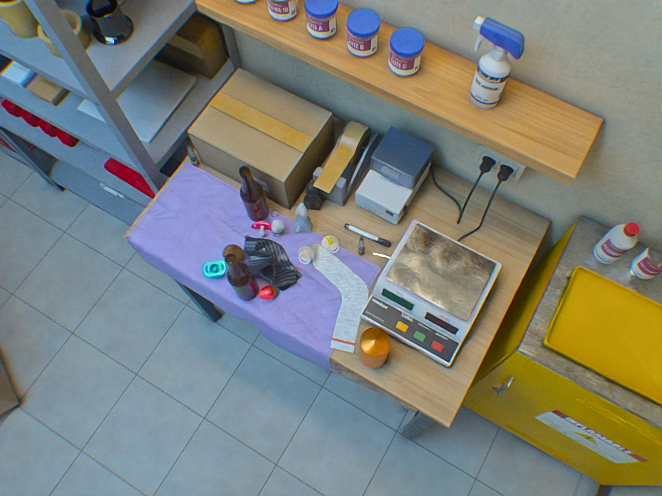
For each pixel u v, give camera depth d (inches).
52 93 64.11
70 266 95.20
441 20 45.32
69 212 99.12
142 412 85.92
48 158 97.99
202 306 82.88
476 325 56.09
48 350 89.73
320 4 45.64
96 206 99.52
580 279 53.98
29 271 94.93
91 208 99.38
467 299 53.36
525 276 74.25
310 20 46.31
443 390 53.70
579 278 54.02
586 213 56.25
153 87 65.15
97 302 92.72
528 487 81.37
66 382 87.77
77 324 91.32
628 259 54.84
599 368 50.72
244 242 59.75
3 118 80.88
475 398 75.43
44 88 64.39
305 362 88.60
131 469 82.82
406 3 45.78
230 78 60.30
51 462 83.30
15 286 93.92
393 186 58.85
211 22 62.07
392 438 84.13
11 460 83.46
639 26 36.86
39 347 89.93
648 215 51.65
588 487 81.30
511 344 56.73
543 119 44.75
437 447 83.58
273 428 84.84
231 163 58.64
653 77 39.45
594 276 53.89
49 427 85.21
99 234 97.43
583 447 67.42
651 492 66.65
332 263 58.61
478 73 42.42
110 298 92.96
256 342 89.90
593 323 52.32
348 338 55.59
